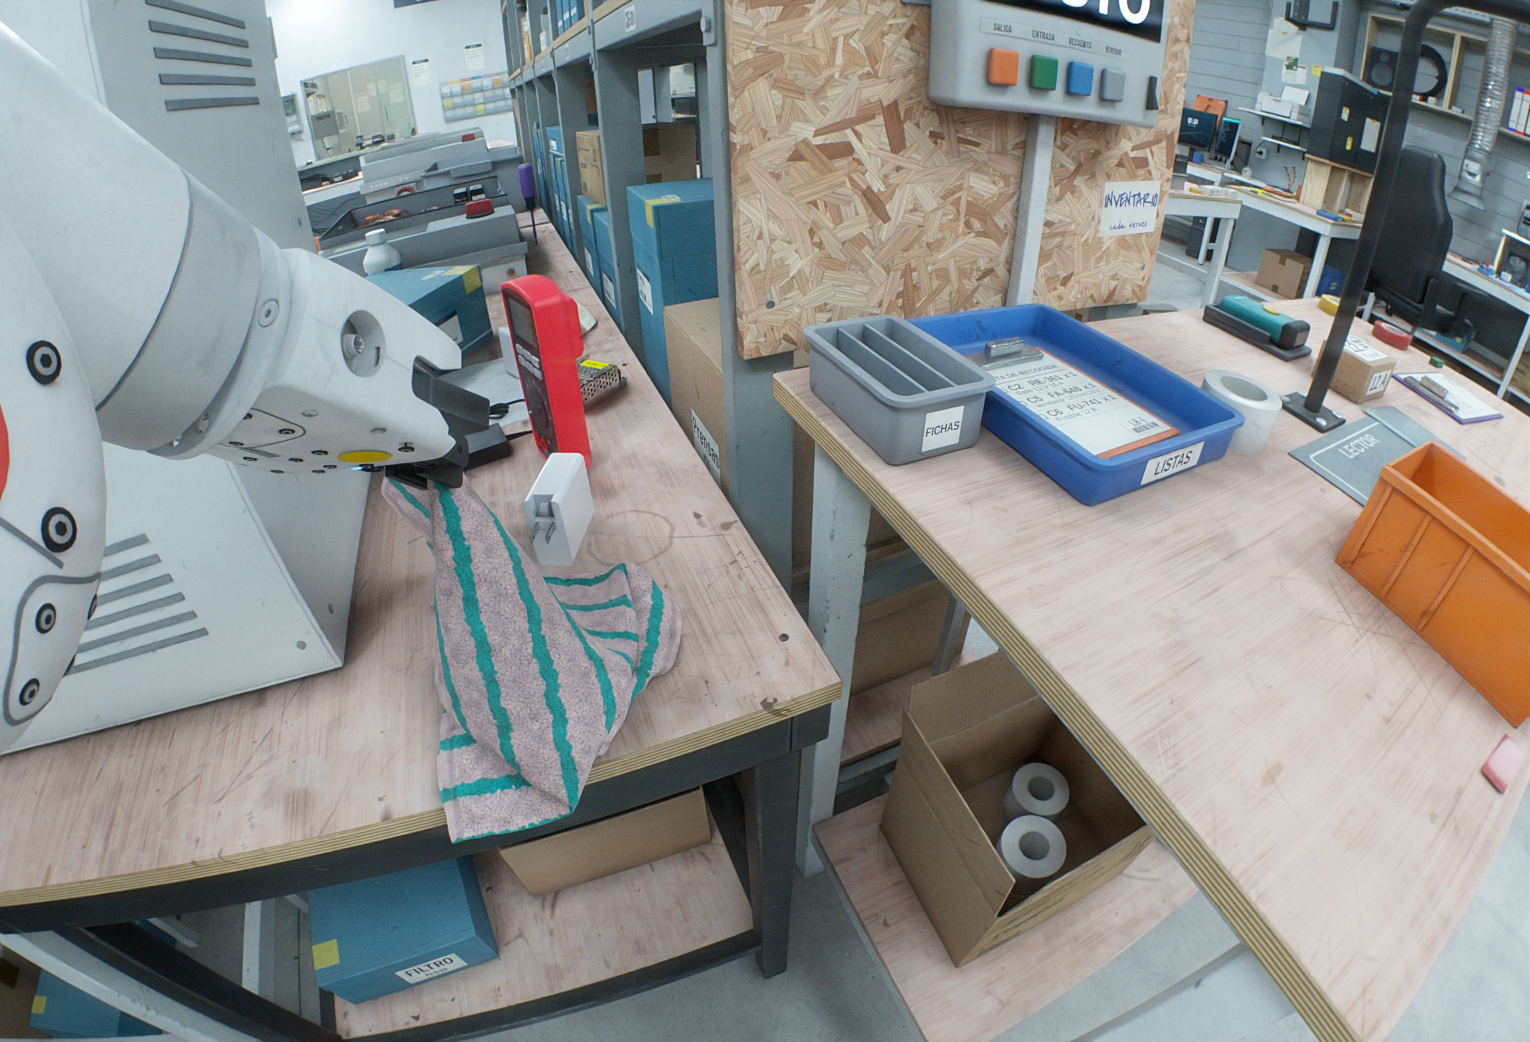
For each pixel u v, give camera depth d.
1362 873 0.176
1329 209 3.013
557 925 0.803
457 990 0.715
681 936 0.795
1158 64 0.454
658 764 0.389
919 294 0.566
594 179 1.174
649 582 0.456
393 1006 0.684
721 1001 0.878
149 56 0.209
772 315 0.525
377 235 0.872
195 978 0.429
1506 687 0.210
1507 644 0.209
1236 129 3.652
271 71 0.401
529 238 1.425
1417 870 0.168
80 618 0.055
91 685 0.323
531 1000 0.715
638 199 0.814
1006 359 0.512
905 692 1.216
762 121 0.428
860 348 0.455
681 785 0.412
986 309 0.552
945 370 0.443
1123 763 0.246
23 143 0.063
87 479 0.056
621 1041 0.823
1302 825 0.199
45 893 0.247
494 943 0.766
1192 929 0.878
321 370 0.162
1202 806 0.216
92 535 0.057
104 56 0.169
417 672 0.415
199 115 0.275
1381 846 0.182
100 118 0.083
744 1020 0.852
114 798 0.308
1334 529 0.347
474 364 0.823
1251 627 0.288
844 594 0.627
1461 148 2.429
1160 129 0.549
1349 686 0.249
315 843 0.312
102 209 0.086
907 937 0.765
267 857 0.304
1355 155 2.757
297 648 0.383
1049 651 0.288
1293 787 0.214
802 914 0.993
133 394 0.113
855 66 0.425
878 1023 0.837
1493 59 1.798
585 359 0.737
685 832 0.865
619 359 0.809
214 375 0.132
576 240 1.391
